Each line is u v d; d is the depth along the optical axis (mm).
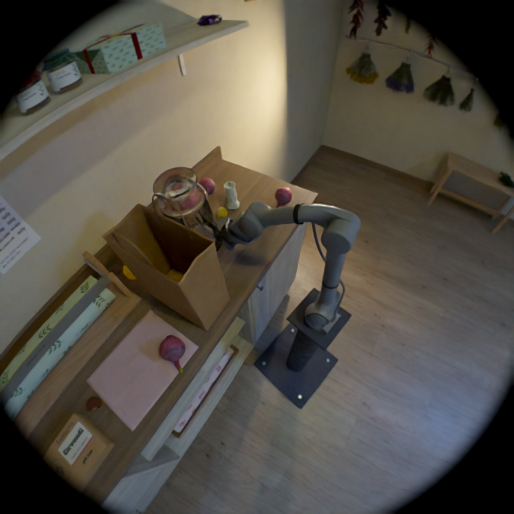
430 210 2225
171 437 1248
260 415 1407
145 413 658
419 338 1596
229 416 1410
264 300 1219
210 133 1143
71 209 740
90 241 851
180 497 1179
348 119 2369
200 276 603
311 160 2628
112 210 878
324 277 667
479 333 1575
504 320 1604
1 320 659
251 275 889
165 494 1187
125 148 812
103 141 733
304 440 1322
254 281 875
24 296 708
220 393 1367
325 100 2241
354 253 1997
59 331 620
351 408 1399
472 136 1826
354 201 2318
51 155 619
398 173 2467
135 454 602
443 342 1567
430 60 1615
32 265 697
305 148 2342
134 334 787
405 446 1258
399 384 1450
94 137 703
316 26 1485
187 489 1203
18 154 542
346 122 2402
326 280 665
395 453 1244
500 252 1933
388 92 1988
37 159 591
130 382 706
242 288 862
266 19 1073
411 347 1568
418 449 1239
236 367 1442
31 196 618
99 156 745
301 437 1332
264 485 1207
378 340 1610
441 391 1401
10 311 679
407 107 1987
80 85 474
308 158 2551
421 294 1771
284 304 1784
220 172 1217
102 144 735
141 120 813
